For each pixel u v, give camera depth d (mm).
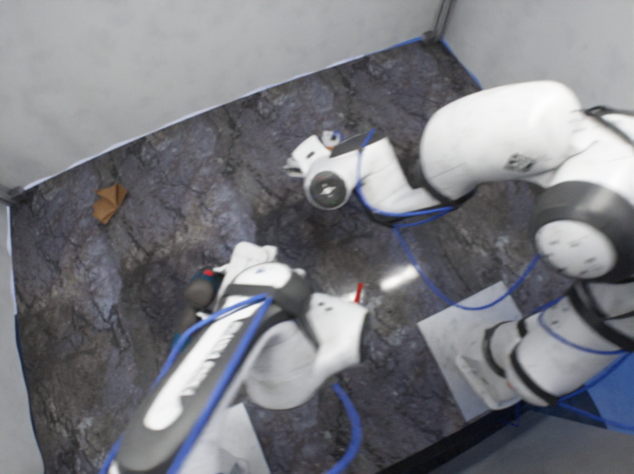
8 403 731
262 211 974
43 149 935
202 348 280
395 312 869
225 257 930
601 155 270
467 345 788
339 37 1070
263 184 1004
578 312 374
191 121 1093
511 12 865
